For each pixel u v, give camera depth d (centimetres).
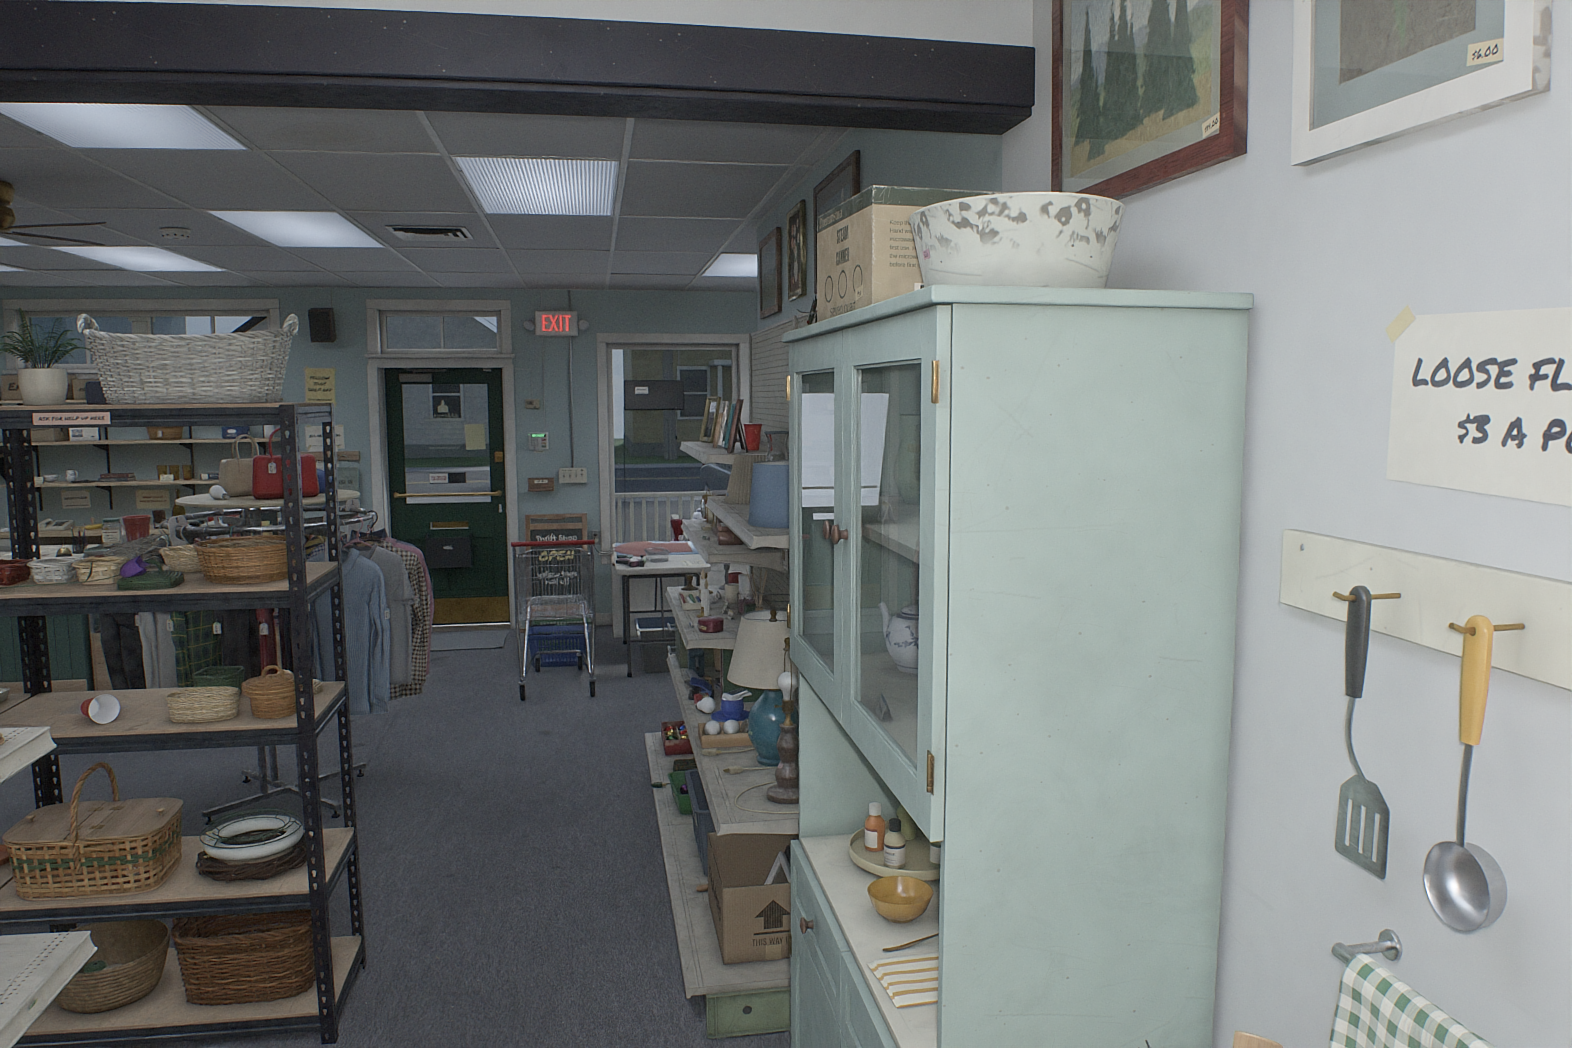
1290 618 129.1
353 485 816.4
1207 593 136.7
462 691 672.4
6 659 612.8
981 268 142.8
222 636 418.9
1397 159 109.2
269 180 404.5
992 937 136.2
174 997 304.9
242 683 296.3
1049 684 133.8
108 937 318.6
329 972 299.0
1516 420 95.4
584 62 183.3
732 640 418.1
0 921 280.7
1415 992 100.8
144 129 321.0
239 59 172.9
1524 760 95.4
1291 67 125.6
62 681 619.0
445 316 829.8
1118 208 143.6
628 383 856.4
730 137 346.4
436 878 409.0
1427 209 105.4
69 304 766.8
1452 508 103.5
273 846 303.9
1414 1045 99.0
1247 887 138.6
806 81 190.8
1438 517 105.3
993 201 138.7
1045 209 137.4
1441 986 105.3
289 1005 302.6
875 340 153.7
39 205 440.4
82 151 348.5
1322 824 123.6
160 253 597.6
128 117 306.6
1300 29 120.1
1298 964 128.1
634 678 704.7
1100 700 135.4
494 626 861.3
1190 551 135.6
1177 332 132.0
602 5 184.4
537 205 465.4
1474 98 96.2
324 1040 300.7
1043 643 133.1
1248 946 138.4
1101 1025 140.8
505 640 814.1
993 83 197.3
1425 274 106.0
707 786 333.3
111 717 290.8
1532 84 89.9
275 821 321.8
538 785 509.4
